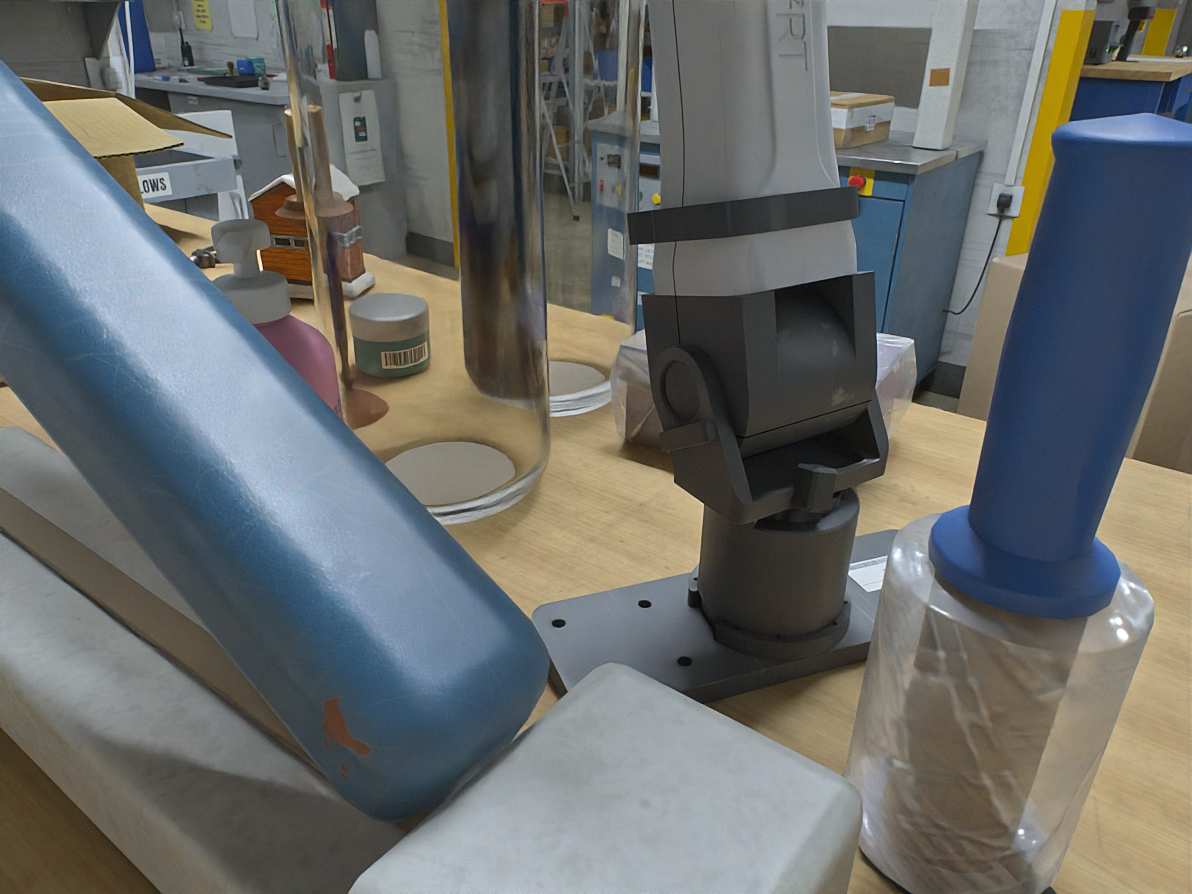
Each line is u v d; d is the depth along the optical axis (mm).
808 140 309
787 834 179
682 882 169
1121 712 345
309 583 189
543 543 446
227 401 211
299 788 241
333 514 202
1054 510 218
